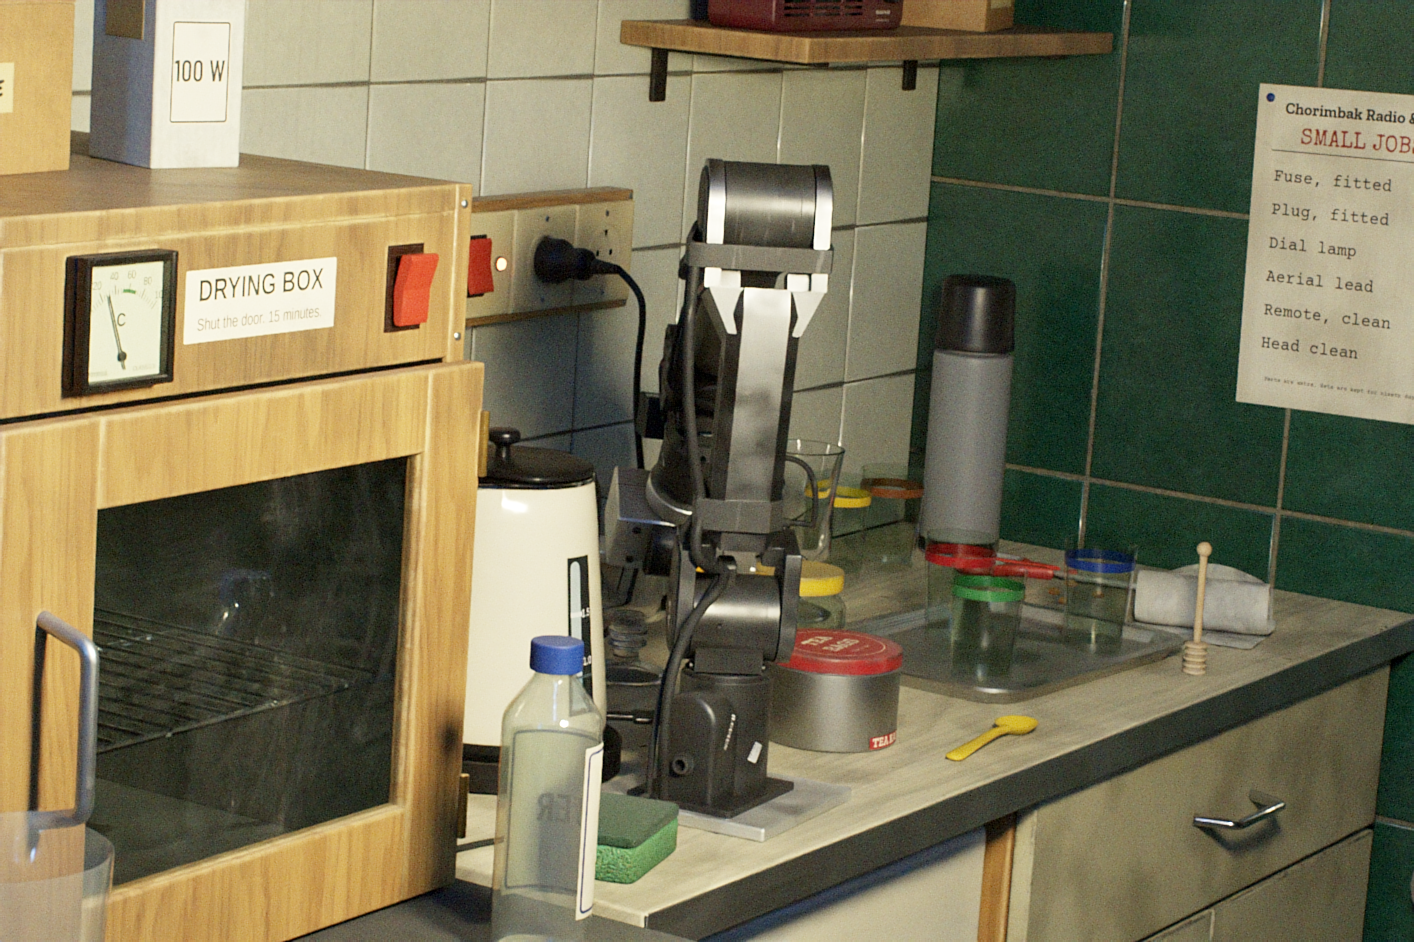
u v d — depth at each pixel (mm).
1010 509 3481
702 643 2410
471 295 2814
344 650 2228
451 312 2155
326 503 2223
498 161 2880
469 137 2842
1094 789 2748
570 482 2453
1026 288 3444
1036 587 3263
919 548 3409
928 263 3500
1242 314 3321
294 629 2248
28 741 1868
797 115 3258
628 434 3102
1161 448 3384
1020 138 3429
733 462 2363
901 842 2465
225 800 2296
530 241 2872
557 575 2448
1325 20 3247
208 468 1957
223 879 2023
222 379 1984
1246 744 2988
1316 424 3294
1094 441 3422
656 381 3127
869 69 3356
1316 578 3312
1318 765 3132
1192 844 2924
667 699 2355
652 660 2872
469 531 2174
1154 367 3378
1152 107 3349
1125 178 3373
